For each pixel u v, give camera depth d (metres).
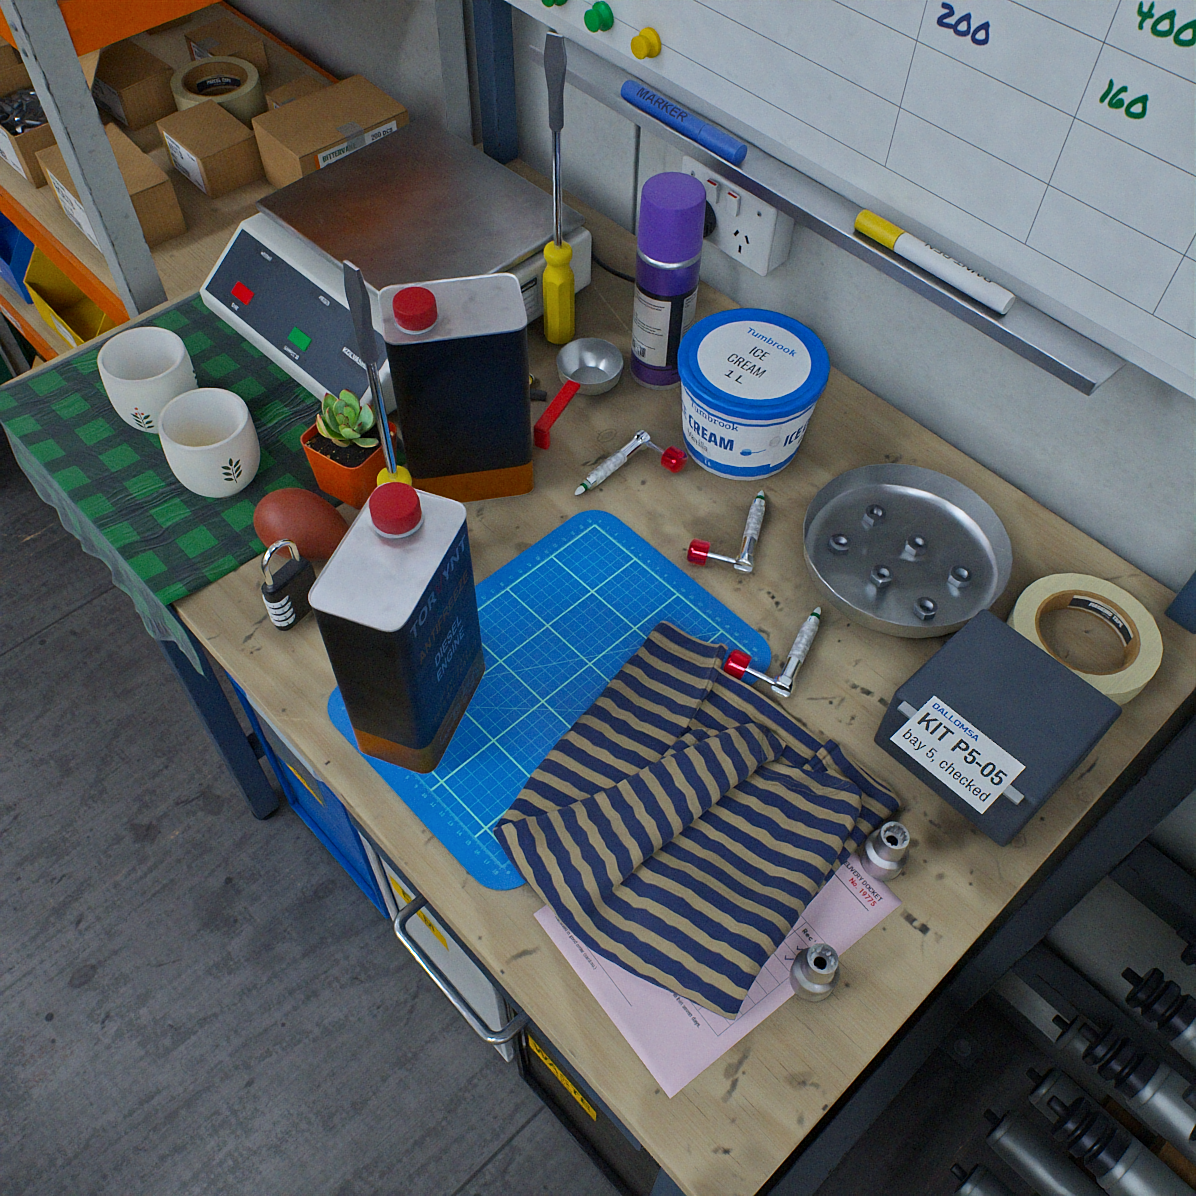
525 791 0.811
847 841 0.790
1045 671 0.801
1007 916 1.467
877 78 0.830
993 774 0.752
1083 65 0.712
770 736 0.841
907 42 0.795
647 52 0.970
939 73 0.790
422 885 0.781
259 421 1.036
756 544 0.960
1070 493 0.989
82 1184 1.486
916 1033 1.575
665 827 0.782
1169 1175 0.908
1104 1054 0.968
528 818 0.789
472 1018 0.806
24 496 2.176
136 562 0.931
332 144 1.265
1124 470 0.932
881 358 1.067
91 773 1.835
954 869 0.792
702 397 0.927
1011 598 0.931
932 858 0.797
